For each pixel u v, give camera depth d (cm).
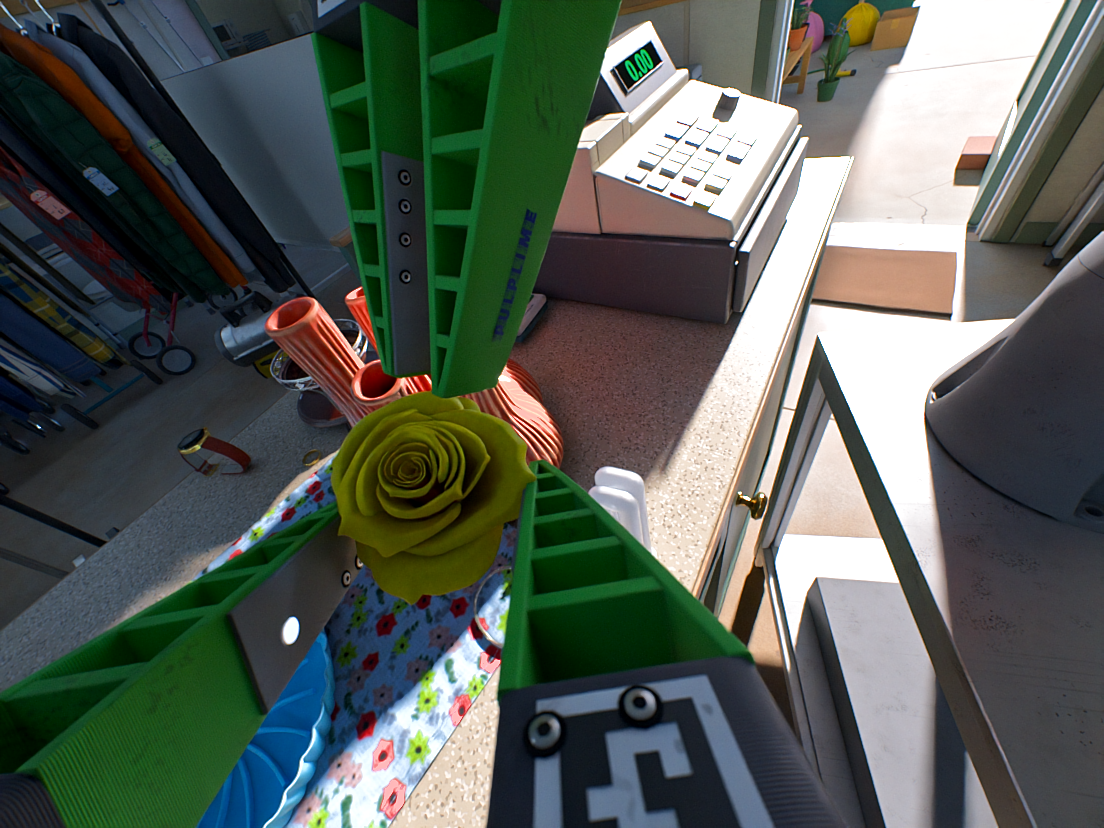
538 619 6.1
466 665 32.1
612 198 47.3
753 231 46.5
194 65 313.1
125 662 7.7
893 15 384.5
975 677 34.4
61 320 113.3
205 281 138.8
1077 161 155.6
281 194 161.0
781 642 92.8
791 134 57.1
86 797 5.3
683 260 47.1
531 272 10.2
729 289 46.8
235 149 156.1
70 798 5.2
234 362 224.4
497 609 34.3
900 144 257.4
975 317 157.4
